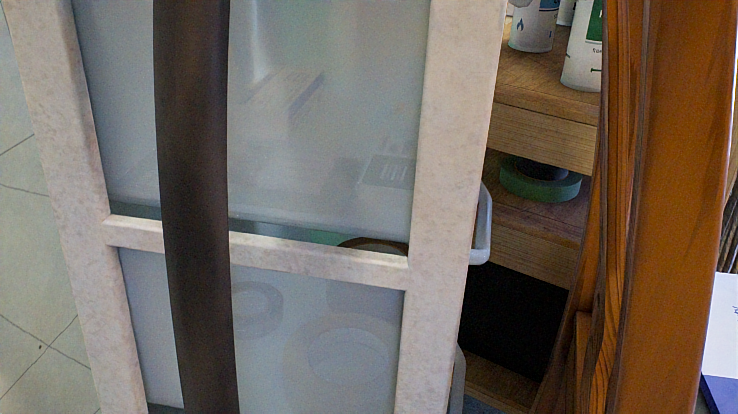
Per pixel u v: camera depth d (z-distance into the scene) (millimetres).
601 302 508
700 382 561
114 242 461
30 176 581
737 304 648
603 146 465
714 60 233
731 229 1125
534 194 906
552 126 773
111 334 508
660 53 237
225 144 333
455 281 421
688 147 251
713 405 534
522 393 1007
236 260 448
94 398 701
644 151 259
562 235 833
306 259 436
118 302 491
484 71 349
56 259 624
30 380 599
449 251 411
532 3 922
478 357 1073
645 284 287
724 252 1142
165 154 324
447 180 386
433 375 466
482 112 361
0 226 549
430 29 344
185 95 308
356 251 435
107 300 490
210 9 297
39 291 603
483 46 343
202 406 407
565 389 726
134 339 523
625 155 392
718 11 225
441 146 376
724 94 238
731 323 621
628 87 377
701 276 277
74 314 657
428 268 420
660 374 308
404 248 731
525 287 965
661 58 238
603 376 513
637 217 274
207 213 339
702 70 236
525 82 834
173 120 313
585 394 572
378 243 737
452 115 365
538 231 844
